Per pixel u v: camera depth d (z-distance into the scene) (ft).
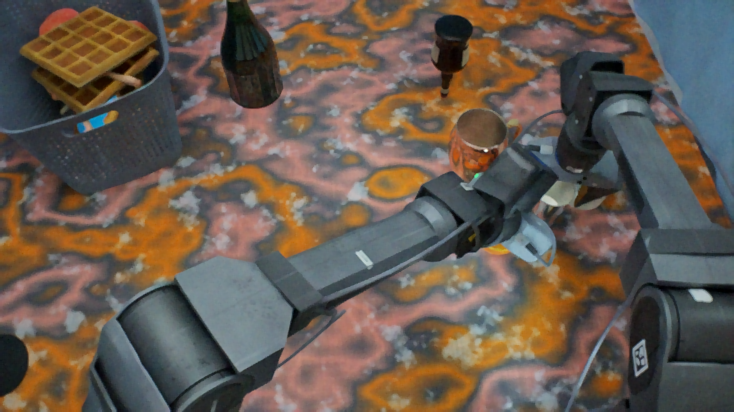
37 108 3.049
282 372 2.584
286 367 2.596
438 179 1.673
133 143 2.824
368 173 3.142
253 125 3.319
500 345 2.644
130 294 2.778
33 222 2.991
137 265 2.860
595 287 2.788
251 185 3.106
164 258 2.881
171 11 3.856
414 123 3.320
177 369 1.090
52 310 2.729
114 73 2.919
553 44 3.666
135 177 3.093
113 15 3.109
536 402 2.504
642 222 1.354
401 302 2.758
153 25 3.129
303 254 1.353
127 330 1.148
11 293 2.774
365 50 3.629
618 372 2.566
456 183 1.677
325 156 3.202
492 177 1.765
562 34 3.717
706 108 3.188
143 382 1.098
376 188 3.092
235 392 1.158
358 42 3.668
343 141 3.255
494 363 2.600
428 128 3.301
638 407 1.165
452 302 2.756
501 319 2.710
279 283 1.256
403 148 3.228
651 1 3.667
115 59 2.859
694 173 3.141
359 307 2.746
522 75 3.519
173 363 1.096
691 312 1.065
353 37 3.692
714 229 1.209
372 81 3.490
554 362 2.598
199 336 1.146
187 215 3.011
